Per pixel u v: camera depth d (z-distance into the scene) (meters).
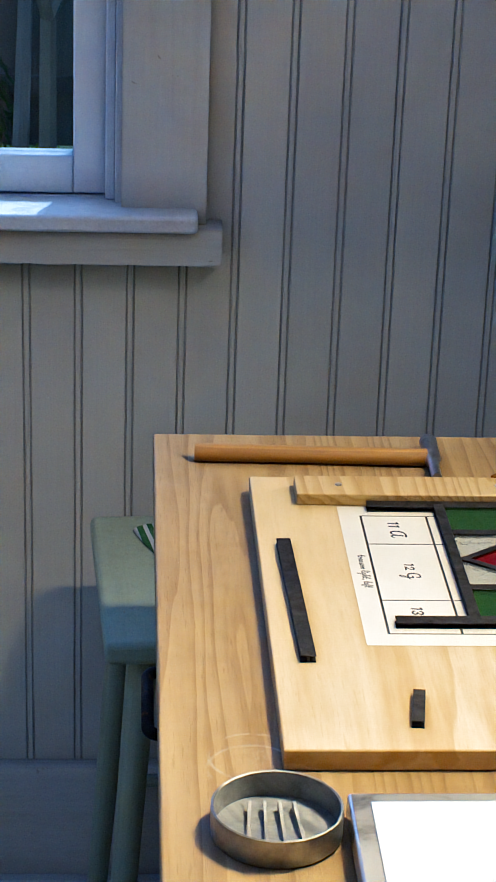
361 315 2.531
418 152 2.455
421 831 1.368
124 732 2.271
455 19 2.395
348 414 2.580
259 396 2.565
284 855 1.354
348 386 2.566
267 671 1.613
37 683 2.705
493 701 1.543
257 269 2.501
